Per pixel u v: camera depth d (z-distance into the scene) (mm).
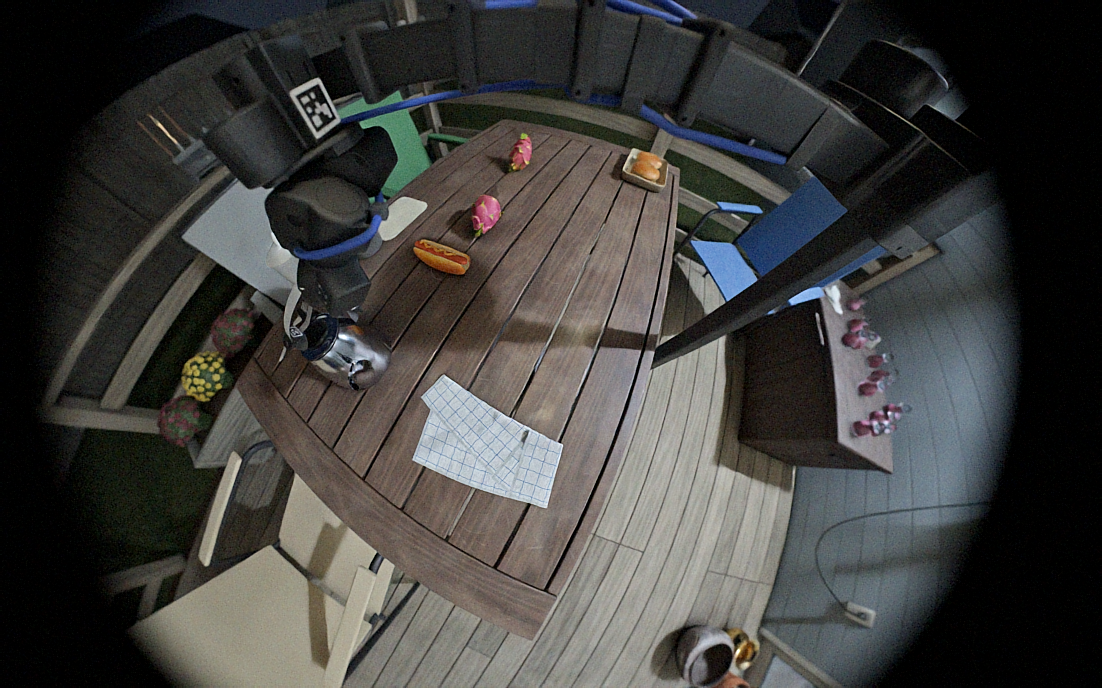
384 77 92
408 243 526
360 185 132
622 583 725
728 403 1064
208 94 972
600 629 632
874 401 502
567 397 382
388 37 72
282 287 698
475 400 370
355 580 287
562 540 287
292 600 319
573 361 408
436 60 88
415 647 570
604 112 946
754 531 762
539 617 233
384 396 375
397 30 70
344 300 173
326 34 1593
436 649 576
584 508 316
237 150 59
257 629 205
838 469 637
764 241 870
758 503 823
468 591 249
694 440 992
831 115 62
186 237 358
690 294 1362
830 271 145
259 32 993
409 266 495
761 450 911
